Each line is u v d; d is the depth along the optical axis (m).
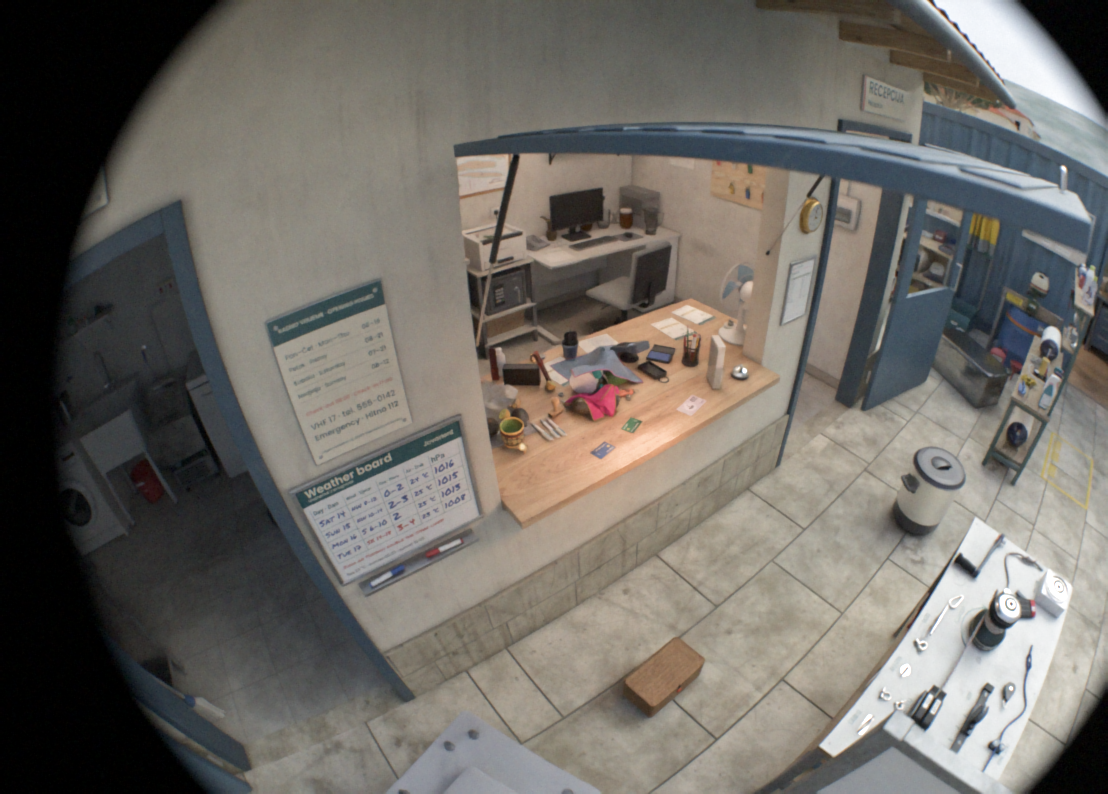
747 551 2.640
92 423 2.076
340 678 1.890
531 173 4.082
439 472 1.467
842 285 3.514
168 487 2.503
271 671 1.824
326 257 0.969
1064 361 4.139
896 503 2.741
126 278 2.126
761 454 2.905
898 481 3.042
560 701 1.943
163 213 0.628
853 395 3.626
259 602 2.138
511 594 1.966
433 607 1.728
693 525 2.751
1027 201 0.277
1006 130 3.690
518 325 4.280
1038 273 3.869
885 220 2.884
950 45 1.130
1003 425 2.903
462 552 1.699
